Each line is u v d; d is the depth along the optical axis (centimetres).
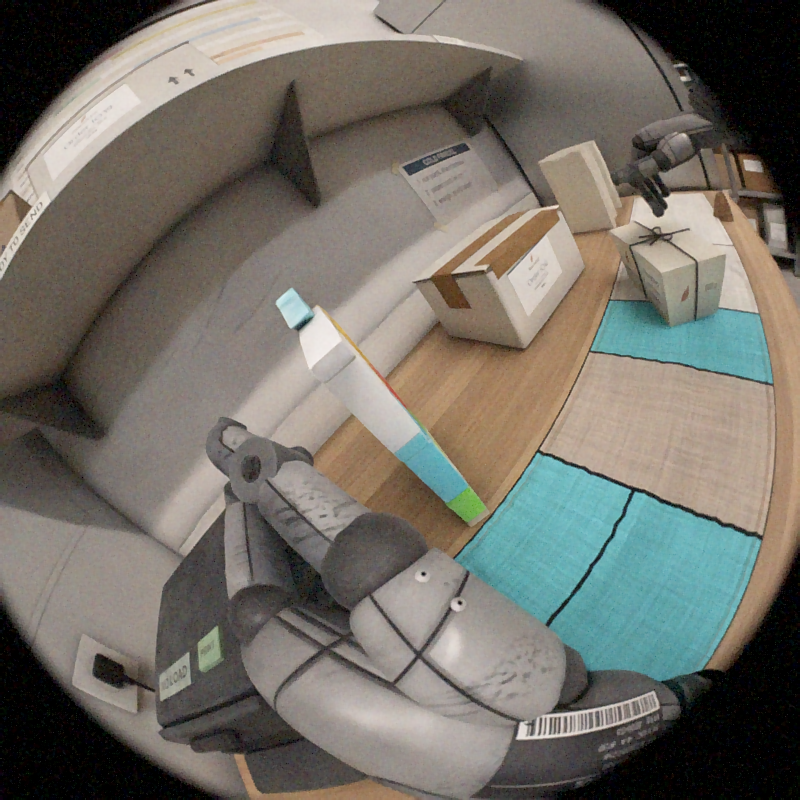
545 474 19.0
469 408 30.7
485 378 32.5
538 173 56.7
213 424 38.9
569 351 25.8
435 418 33.4
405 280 50.3
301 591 15.6
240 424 7.6
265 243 37.4
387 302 49.5
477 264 27.3
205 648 7.6
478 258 28.9
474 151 51.7
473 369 35.3
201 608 11.0
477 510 19.2
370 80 23.2
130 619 15.6
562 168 33.0
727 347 10.2
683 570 6.3
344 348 11.8
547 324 31.3
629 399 17.1
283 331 41.9
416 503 25.7
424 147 45.7
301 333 15.4
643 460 13.3
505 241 27.8
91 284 18.9
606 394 19.3
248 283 37.6
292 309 15.4
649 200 13.0
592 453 17.1
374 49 15.0
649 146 8.4
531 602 12.4
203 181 24.8
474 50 19.3
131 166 11.3
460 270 29.4
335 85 21.1
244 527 5.8
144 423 32.7
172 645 9.0
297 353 43.7
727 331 10.5
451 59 22.0
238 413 40.7
